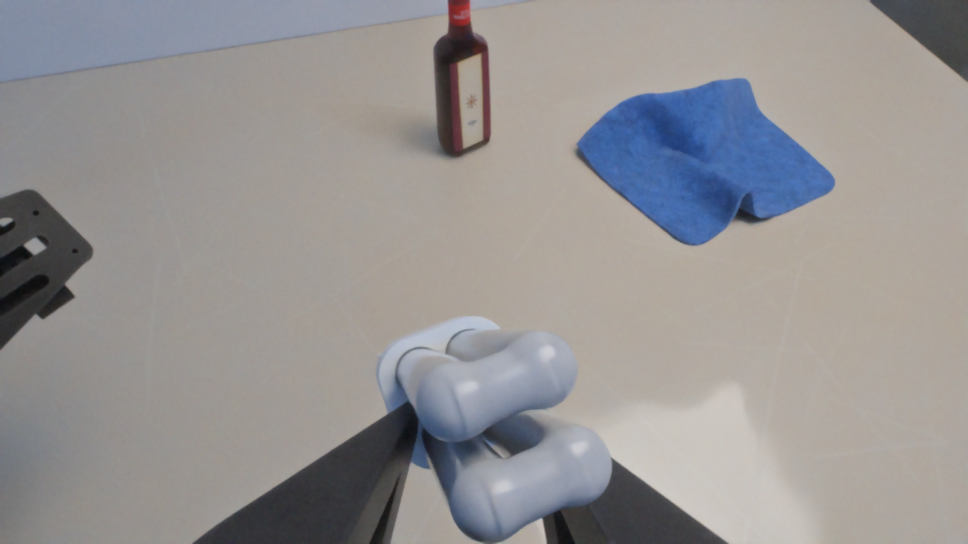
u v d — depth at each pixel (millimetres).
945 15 1721
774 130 632
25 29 659
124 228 562
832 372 467
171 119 657
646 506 88
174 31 704
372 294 515
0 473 425
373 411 451
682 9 782
